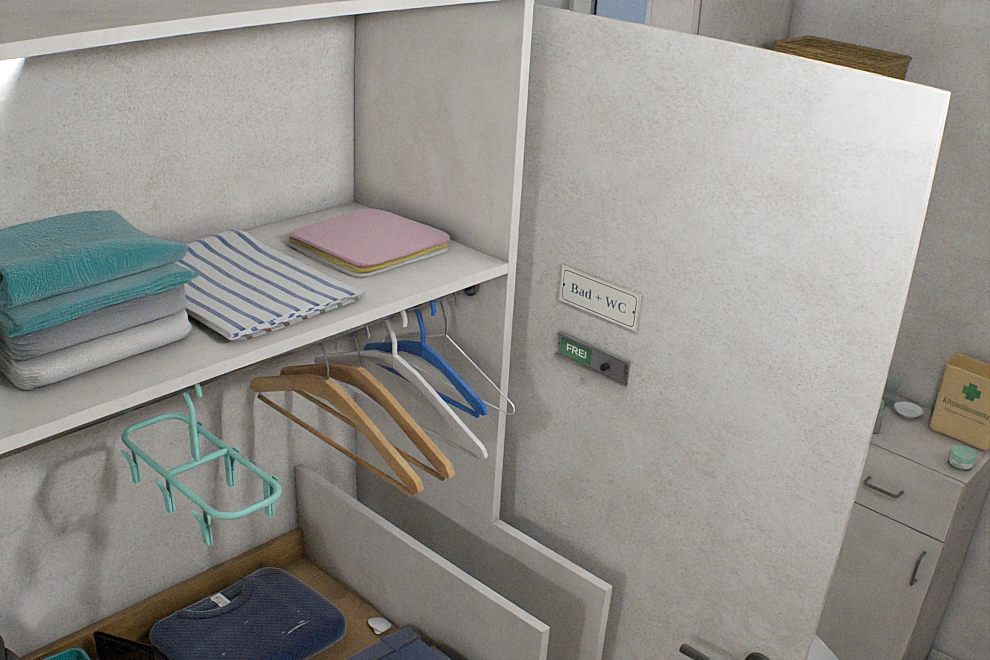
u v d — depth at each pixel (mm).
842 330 1331
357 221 1690
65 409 1147
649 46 1409
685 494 1607
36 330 1144
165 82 1490
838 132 1252
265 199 1705
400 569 1818
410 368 1601
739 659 1627
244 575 1947
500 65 1508
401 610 1859
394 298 1474
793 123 1292
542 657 1619
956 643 2947
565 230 1621
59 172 1415
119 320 1223
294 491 1998
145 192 1533
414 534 2029
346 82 1740
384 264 1555
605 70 1474
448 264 1600
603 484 1729
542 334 1725
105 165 1466
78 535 1653
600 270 1595
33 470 1548
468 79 1562
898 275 1252
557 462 1792
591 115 1517
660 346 1556
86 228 1327
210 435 1460
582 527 1797
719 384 1499
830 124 1257
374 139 1758
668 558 1673
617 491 1711
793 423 1428
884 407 2803
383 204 1792
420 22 1597
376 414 1996
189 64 1508
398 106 1691
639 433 1638
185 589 1845
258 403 1852
